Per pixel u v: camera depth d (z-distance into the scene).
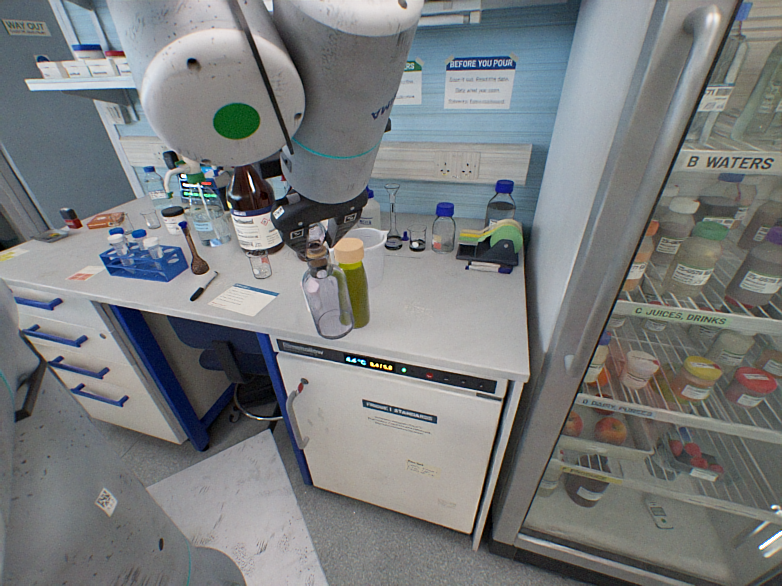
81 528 0.188
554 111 1.032
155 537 0.246
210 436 1.585
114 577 0.208
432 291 0.891
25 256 1.150
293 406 1.035
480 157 1.110
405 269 0.989
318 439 1.099
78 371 1.222
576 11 0.901
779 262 0.578
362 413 0.951
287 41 0.227
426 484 1.058
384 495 1.178
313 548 0.400
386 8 0.205
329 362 0.898
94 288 0.965
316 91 0.245
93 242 1.224
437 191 1.266
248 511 0.436
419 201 1.307
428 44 1.032
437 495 1.075
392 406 0.894
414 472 1.039
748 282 0.607
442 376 0.779
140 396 1.282
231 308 0.861
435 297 0.869
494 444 0.947
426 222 1.262
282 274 0.991
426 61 1.057
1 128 1.973
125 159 1.596
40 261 1.116
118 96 1.386
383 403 0.899
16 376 0.170
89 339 1.152
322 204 0.411
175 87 0.193
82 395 1.336
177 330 1.121
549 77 0.992
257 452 0.502
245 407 1.605
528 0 0.818
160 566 0.247
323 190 0.346
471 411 0.817
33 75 2.083
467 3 0.733
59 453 0.193
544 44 0.955
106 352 1.167
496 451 0.877
